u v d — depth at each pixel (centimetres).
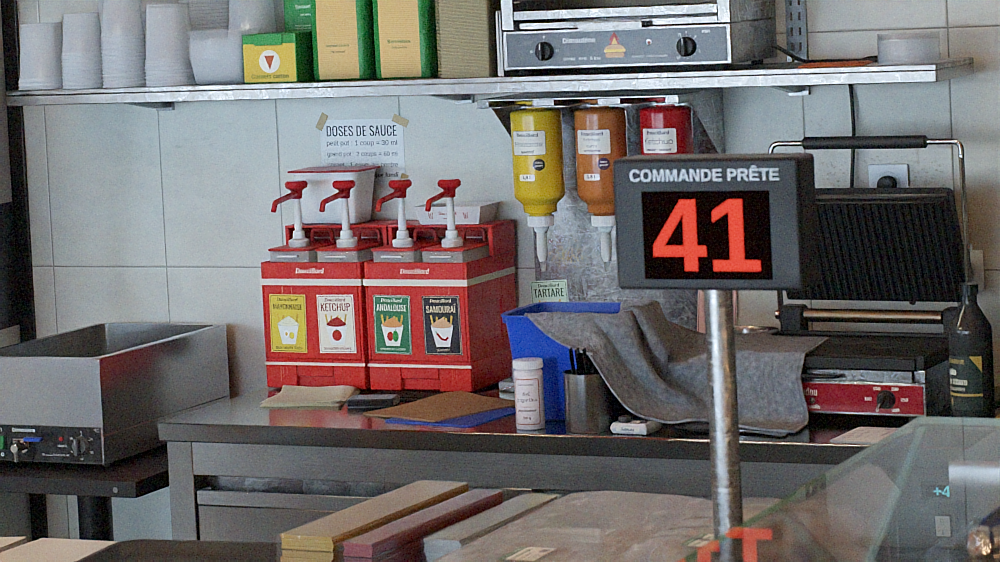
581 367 537.6
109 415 596.2
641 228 313.1
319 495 563.3
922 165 573.5
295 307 608.9
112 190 658.4
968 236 551.6
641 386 542.5
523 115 590.0
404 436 551.0
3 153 665.8
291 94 601.6
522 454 542.6
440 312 593.8
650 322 545.7
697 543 342.0
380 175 627.3
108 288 660.9
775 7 584.5
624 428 532.7
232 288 646.3
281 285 610.2
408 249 598.1
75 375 595.6
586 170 584.9
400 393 594.4
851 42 578.0
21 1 665.3
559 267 609.7
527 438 539.5
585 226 606.3
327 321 605.9
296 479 570.8
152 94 616.6
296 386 603.5
